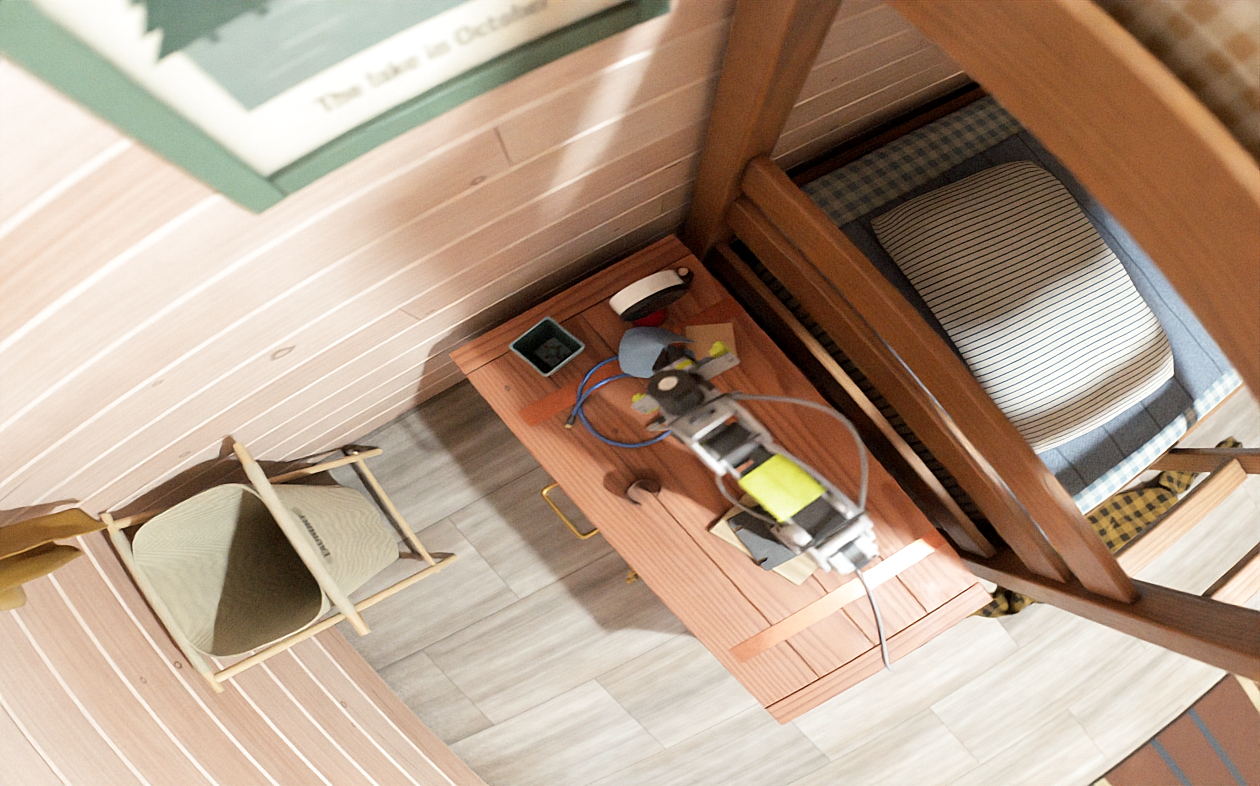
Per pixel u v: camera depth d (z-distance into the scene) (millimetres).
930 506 1338
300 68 400
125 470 918
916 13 437
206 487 1282
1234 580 775
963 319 1116
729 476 1163
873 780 1531
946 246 1110
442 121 578
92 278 485
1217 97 341
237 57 357
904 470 1324
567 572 1619
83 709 759
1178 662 1570
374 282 838
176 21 301
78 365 583
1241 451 1063
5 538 676
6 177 329
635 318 1087
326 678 1372
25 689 694
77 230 419
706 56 711
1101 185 417
